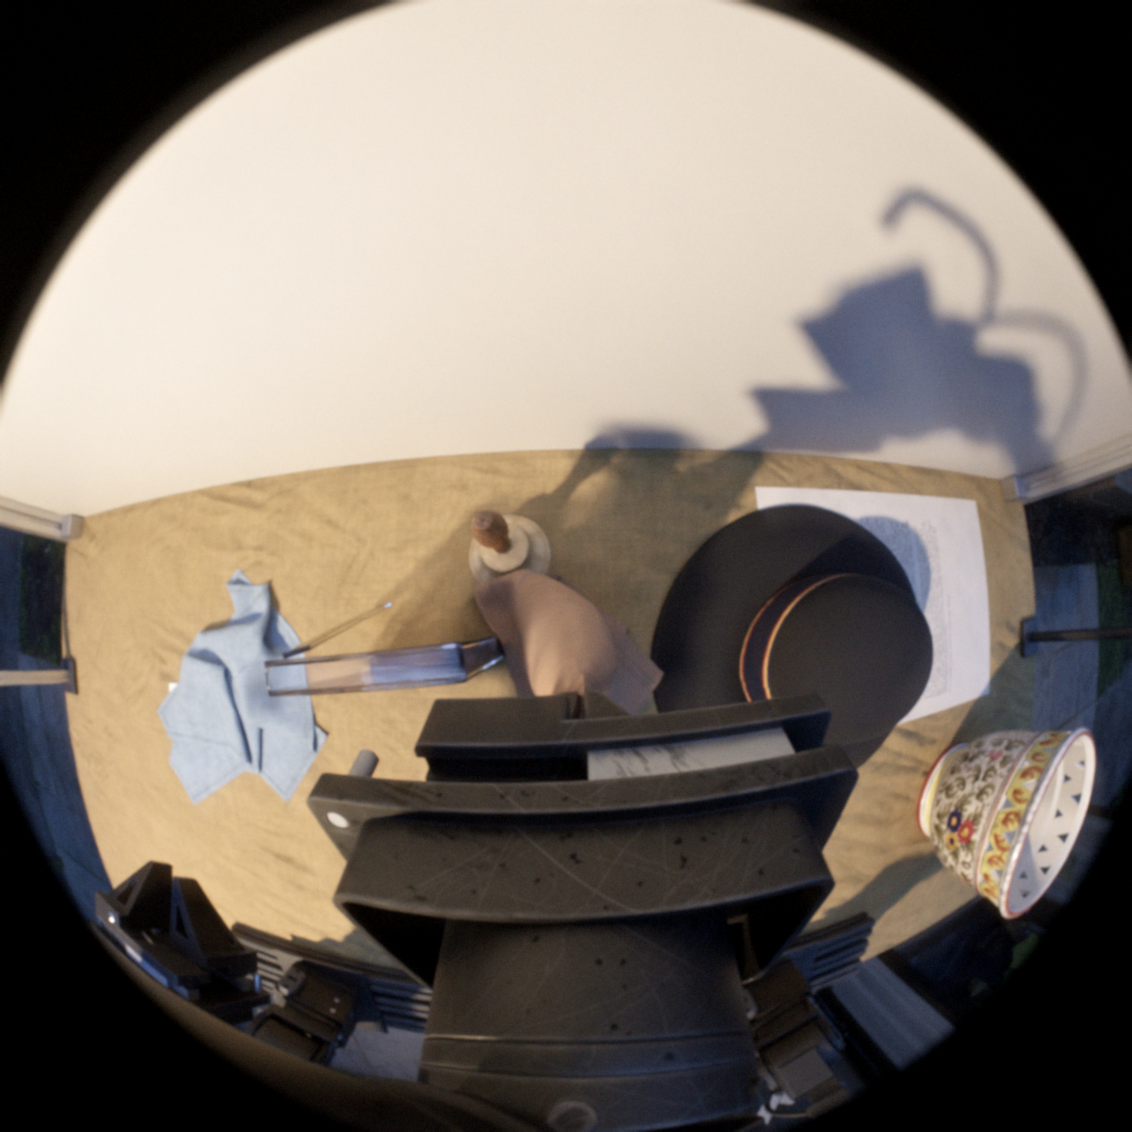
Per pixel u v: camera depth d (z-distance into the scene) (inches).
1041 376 7.87
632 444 17.59
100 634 15.96
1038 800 8.21
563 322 9.61
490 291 8.28
